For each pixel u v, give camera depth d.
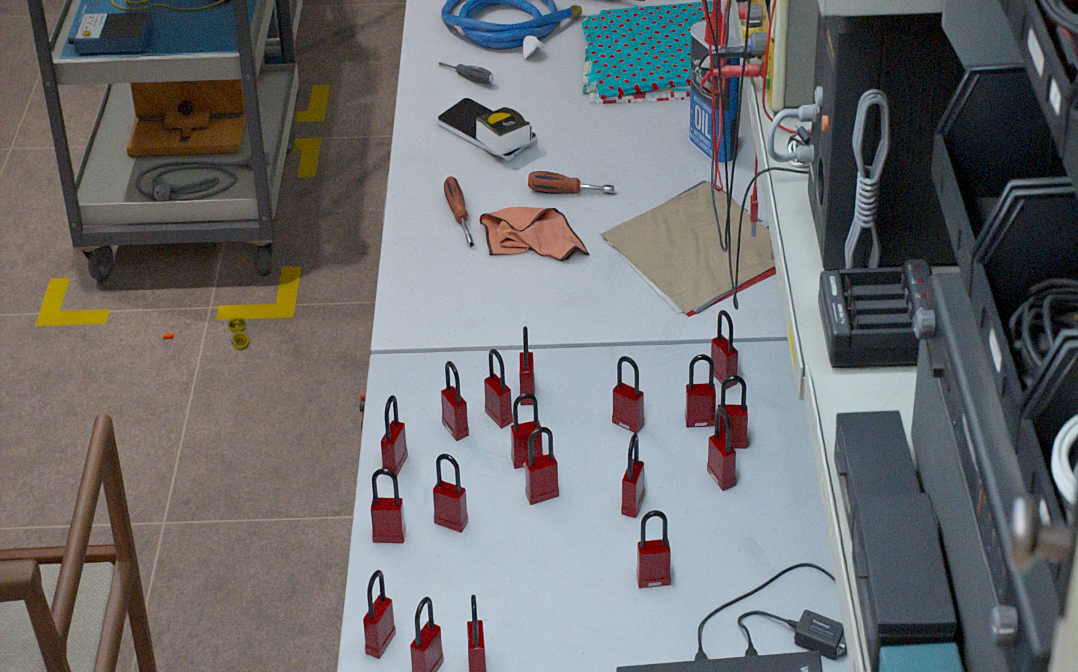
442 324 2.543
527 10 3.186
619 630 2.103
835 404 1.514
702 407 2.345
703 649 2.076
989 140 1.409
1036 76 1.110
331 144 4.326
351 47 4.665
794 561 2.174
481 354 2.490
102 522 3.387
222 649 3.139
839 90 1.591
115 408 3.630
